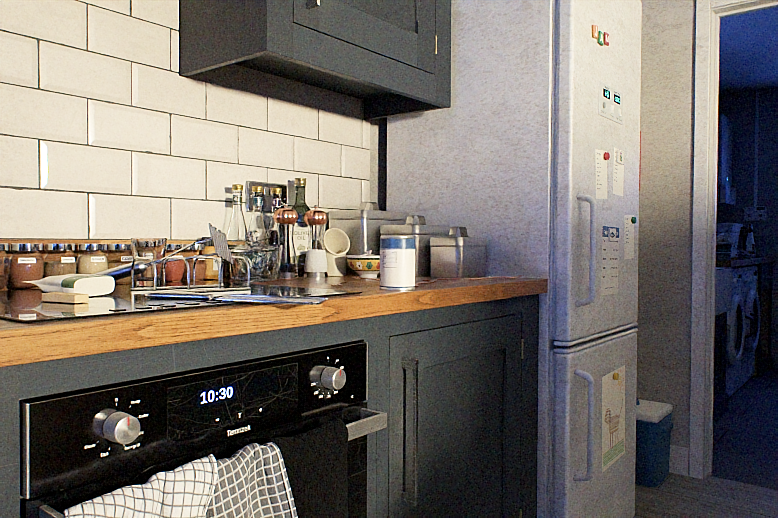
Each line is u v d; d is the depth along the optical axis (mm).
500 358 1620
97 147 1401
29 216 1291
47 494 779
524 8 1801
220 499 835
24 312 818
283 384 1016
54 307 881
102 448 785
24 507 756
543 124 1769
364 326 1188
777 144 5207
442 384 1414
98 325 765
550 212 1772
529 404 1735
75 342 744
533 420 1756
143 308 872
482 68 1889
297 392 1040
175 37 1545
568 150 1725
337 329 1131
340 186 2011
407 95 1758
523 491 1715
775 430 3425
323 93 1958
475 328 1504
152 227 1505
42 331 715
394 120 2101
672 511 2379
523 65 1805
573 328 1749
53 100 1324
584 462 1828
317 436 983
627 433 2122
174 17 1541
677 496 2521
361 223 1860
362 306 1145
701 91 2687
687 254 2743
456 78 1947
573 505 1770
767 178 5255
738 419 3637
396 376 1267
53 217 1328
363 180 2101
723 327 3789
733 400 4080
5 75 1252
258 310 958
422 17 1790
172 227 1549
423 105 1952
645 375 2860
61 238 1344
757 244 5179
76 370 770
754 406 3932
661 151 2805
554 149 1763
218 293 1136
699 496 2522
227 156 1670
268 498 906
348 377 1138
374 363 1213
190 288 1253
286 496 907
